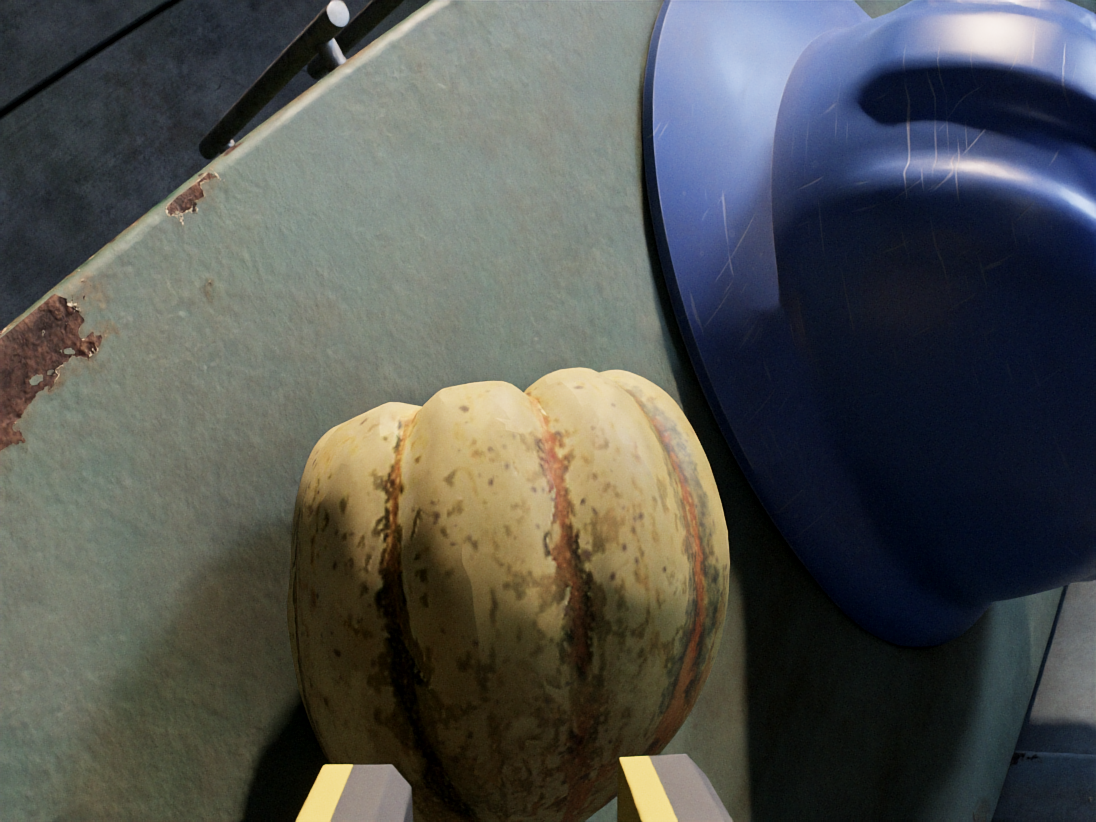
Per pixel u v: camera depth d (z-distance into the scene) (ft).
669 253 1.060
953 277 0.966
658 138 1.069
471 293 0.906
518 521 0.567
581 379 0.629
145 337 0.710
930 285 0.979
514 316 0.934
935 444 1.025
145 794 0.664
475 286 0.910
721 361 1.073
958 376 0.984
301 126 0.816
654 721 0.608
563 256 0.984
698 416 1.080
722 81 1.109
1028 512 1.027
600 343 1.000
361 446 0.607
